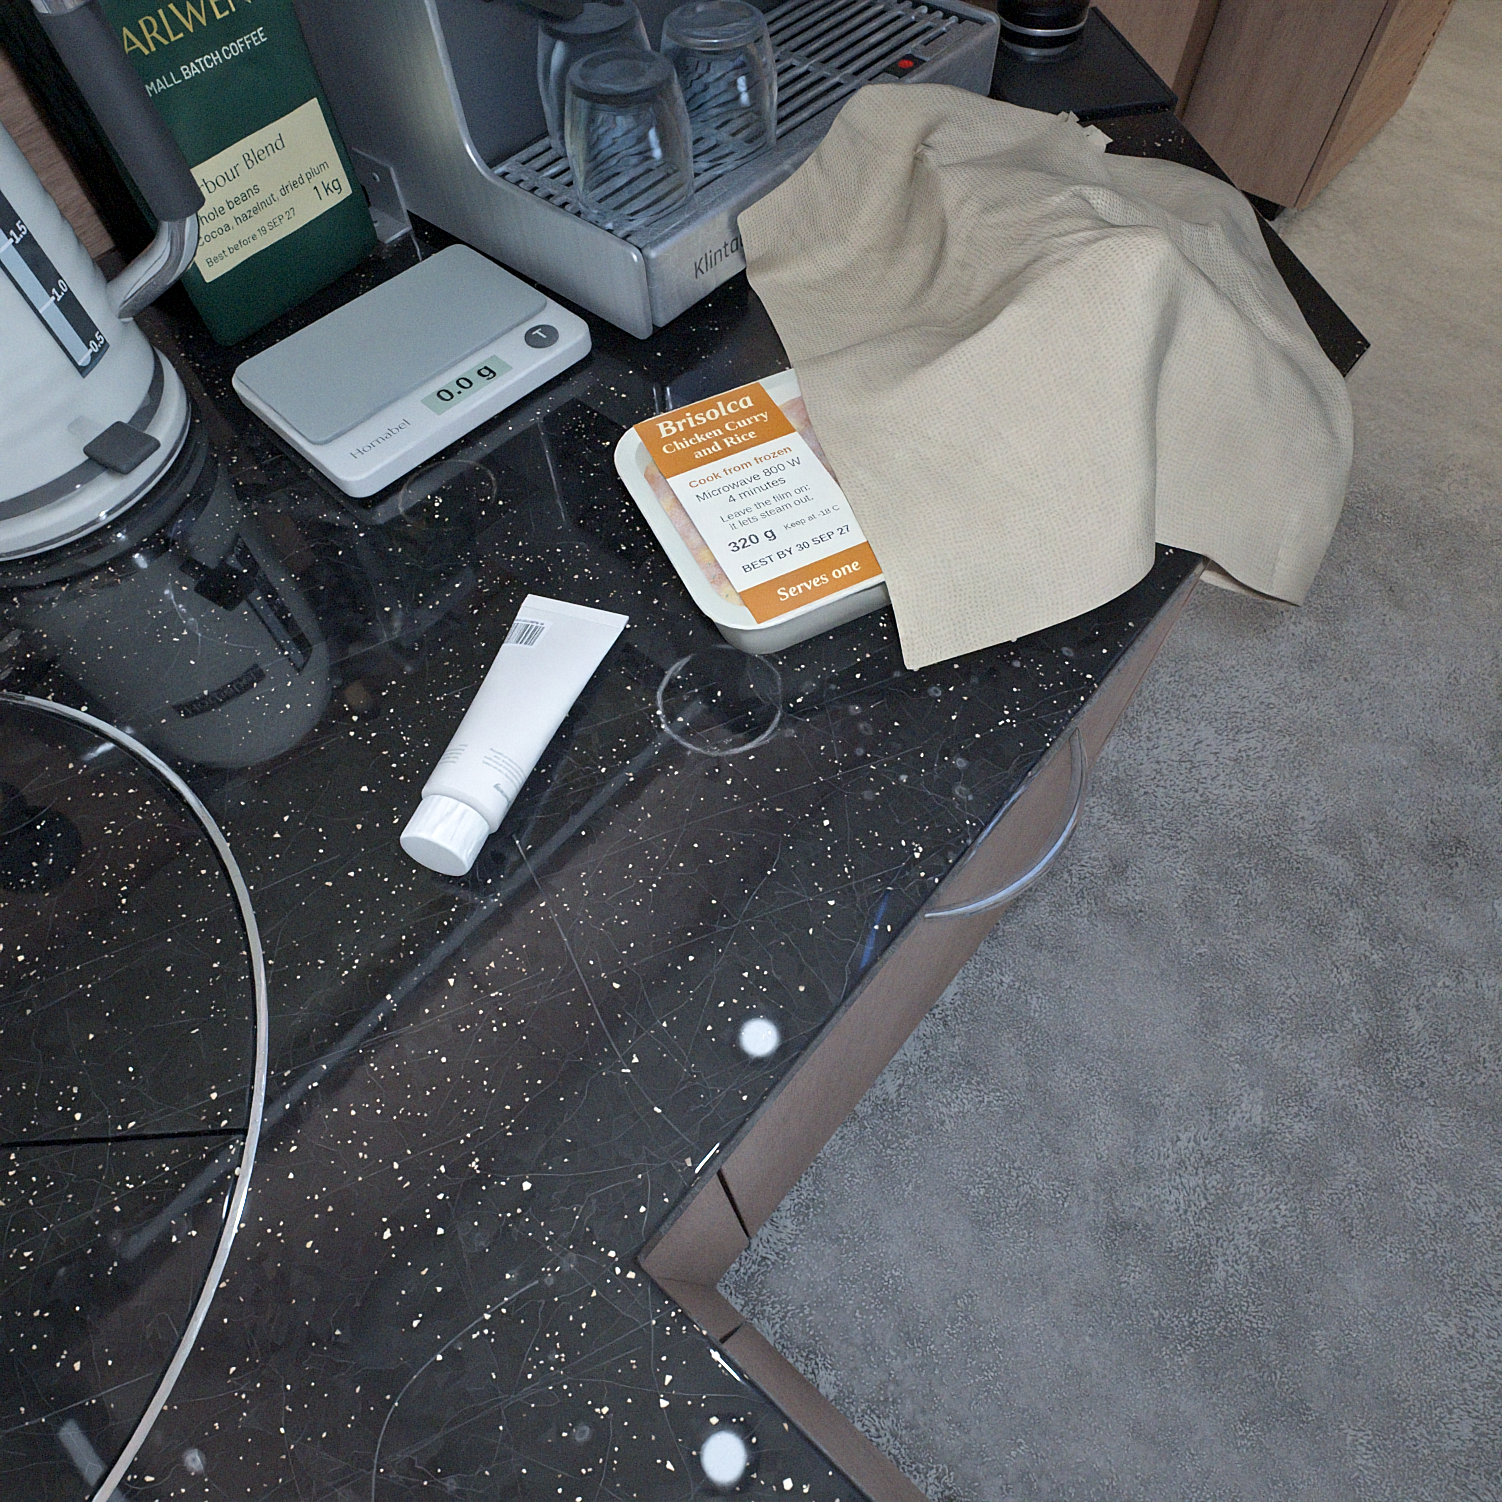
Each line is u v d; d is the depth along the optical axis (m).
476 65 0.502
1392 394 1.811
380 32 0.496
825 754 0.407
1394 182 2.178
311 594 0.459
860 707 0.418
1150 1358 1.039
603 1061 0.345
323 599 0.458
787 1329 1.064
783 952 0.364
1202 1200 1.117
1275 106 1.933
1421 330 1.906
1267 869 1.325
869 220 0.563
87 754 0.417
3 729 0.425
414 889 0.380
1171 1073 1.193
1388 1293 1.062
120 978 0.365
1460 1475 0.974
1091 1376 1.032
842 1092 0.834
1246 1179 1.125
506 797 0.379
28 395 0.427
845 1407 1.025
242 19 0.463
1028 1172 1.138
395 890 0.380
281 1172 0.328
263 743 0.417
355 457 0.482
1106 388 0.401
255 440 0.516
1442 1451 0.985
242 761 0.413
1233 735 1.438
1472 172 2.196
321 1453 0.286
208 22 0.452
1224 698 1.472
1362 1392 1.015
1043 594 0.417
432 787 0.369
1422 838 1.344
